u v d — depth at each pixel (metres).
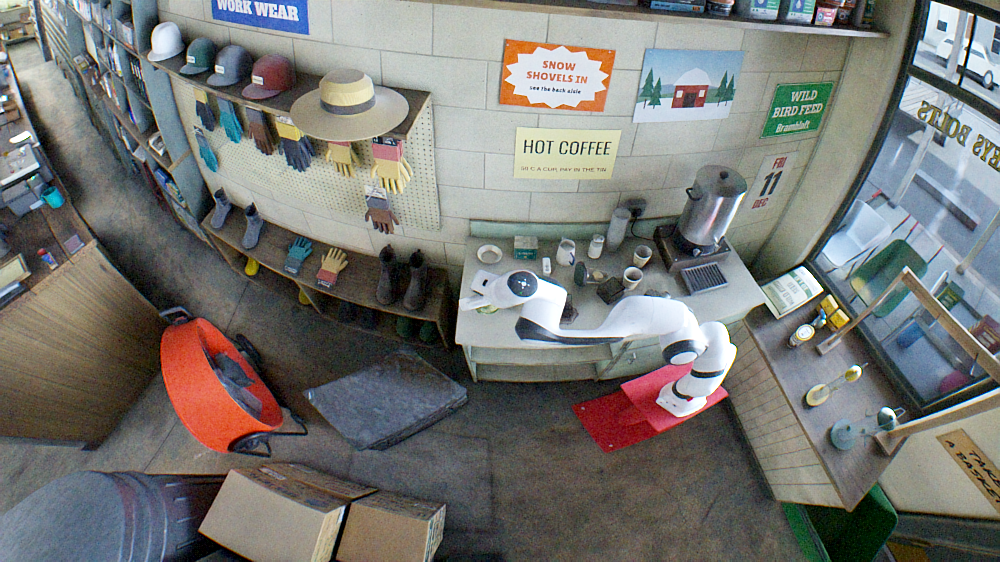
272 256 1.022
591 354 0.994
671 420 0.432
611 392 0.962
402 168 1.108
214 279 0.747
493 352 0.965
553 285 0.638
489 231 1.323
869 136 1.126
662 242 1.297
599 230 1.380
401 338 1.124
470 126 1.219
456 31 1.140
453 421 0.619
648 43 1.220
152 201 0.809
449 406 0.673
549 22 1.166
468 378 1.001
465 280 1.071
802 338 0.691
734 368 0.855
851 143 1.217
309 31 1.080
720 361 0.492
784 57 1.308
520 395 0.927
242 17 1.031
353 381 0.571
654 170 1.350
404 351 0.915
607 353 0.998
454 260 1.373
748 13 1.042
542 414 0.784
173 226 0.831
